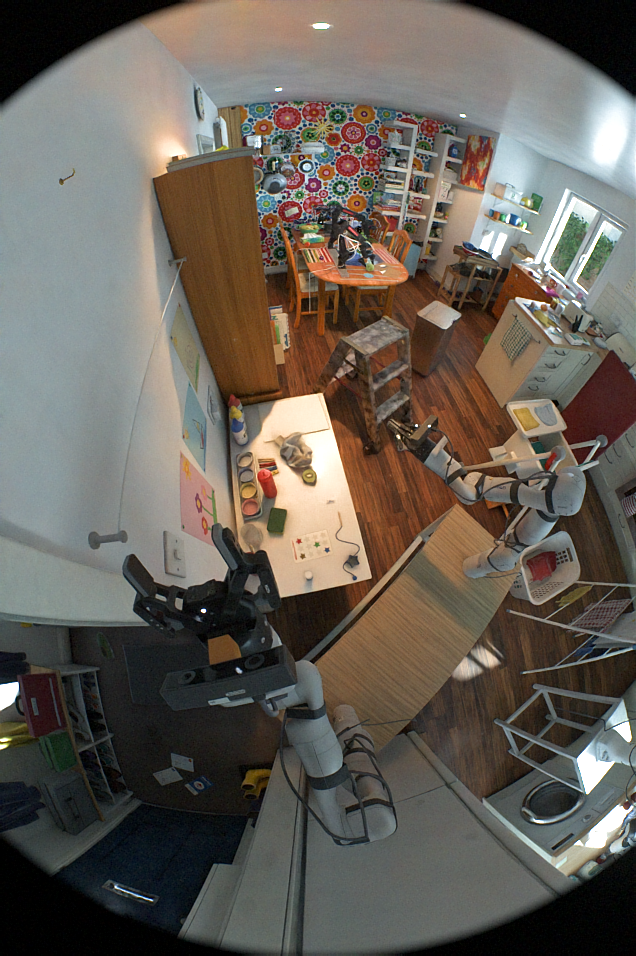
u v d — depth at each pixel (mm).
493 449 1775
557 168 1214
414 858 273
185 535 612
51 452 228
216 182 488
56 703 774
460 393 2392
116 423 385
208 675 190
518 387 2046
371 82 681
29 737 518
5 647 751
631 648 571
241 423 1161
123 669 1315
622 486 1607
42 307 193
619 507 1666
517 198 1717
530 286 2262
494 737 1137
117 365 392
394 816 229
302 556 1044
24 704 569
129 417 431
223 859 451
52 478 226
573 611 1500
